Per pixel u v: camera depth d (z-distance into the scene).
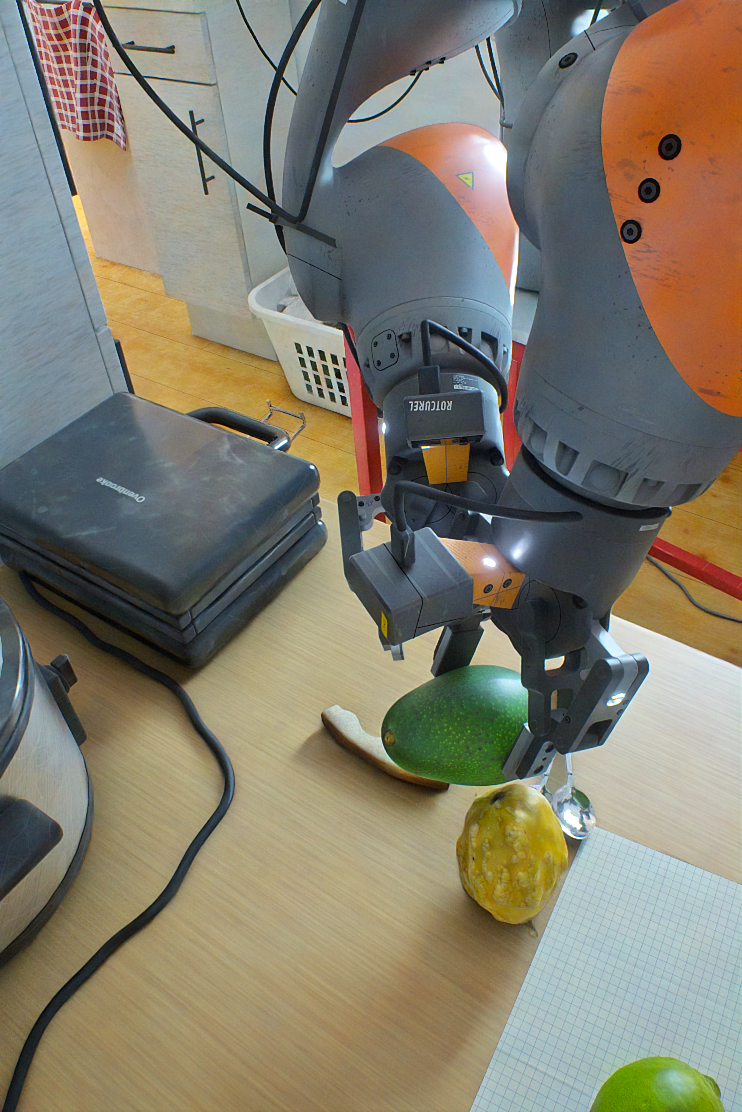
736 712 0.621
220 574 0.649
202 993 0.506
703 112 0.289
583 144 0.325
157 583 0.622
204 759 0.624
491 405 0.556
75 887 0.559
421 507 0.539
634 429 0.352
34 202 0.736
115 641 0.712
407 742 0.481
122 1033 0.493
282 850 0.569
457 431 0.463
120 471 0.718
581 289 0.342
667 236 0.309
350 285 0.586
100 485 0.706
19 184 0.719
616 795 0.580
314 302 0.602
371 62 0.557
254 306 2.136
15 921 0.496
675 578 1.748
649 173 0.305
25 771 0.478
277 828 0.580
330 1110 0.458
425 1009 0.491
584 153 0.325
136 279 2.912
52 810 0.509
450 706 0.481
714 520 1.870
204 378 2.428
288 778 0.608
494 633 0.690
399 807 0.585
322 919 0.534
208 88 1.947
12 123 0.695
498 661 0.670
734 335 0.320
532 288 1.049
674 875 0.537
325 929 0.529
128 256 2.964
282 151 2.192
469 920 0.527
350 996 0.499
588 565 0.403
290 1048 0.481
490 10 0.551
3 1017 0.503
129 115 2.136
